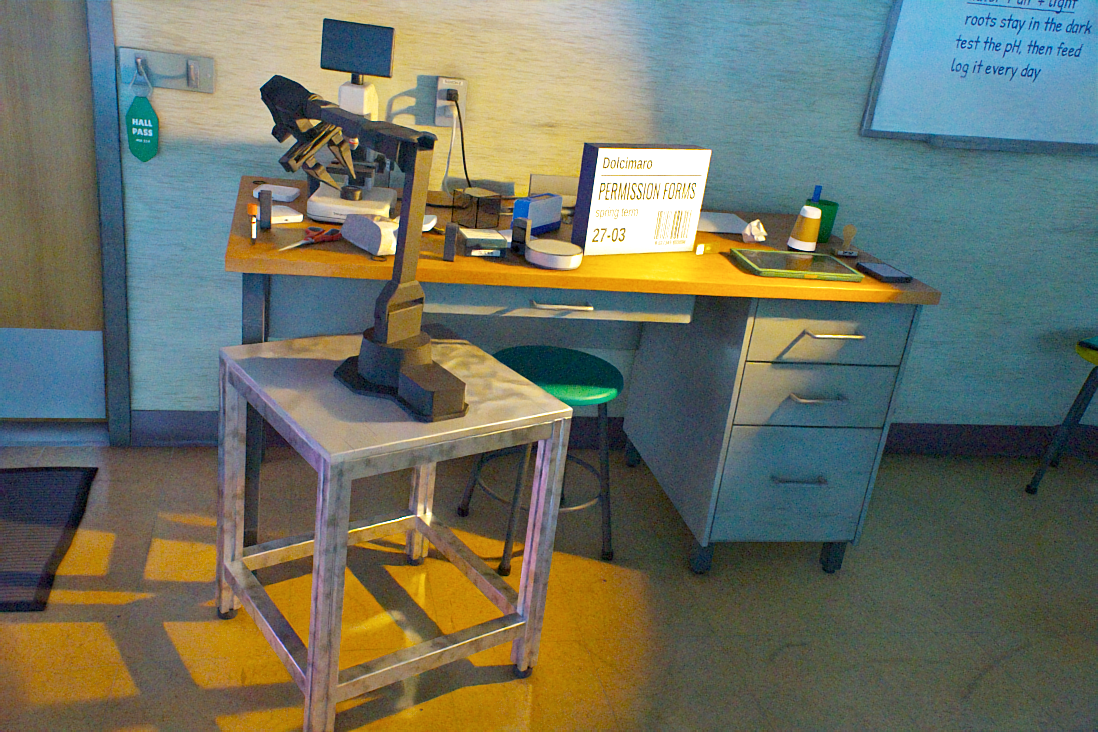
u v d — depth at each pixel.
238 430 1.973
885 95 2.838
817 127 2.846
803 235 2.416
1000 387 3.316
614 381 2.371
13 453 2.660
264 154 2.556
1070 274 3.207
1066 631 2.476
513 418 1.785
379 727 1.883
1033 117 2.960
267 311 2.590
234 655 2.023
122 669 1.958
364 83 2.194
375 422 1.705
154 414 2.745
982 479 3.209
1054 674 2.310
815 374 2.300
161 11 2.394
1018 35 2.857
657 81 2.699
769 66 2.751
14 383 2.755
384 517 2.293
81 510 2.439
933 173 2.976
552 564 2.450
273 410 1.752
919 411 3.287
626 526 2.661
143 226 2.561
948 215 3.039
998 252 3.123
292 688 1.953
